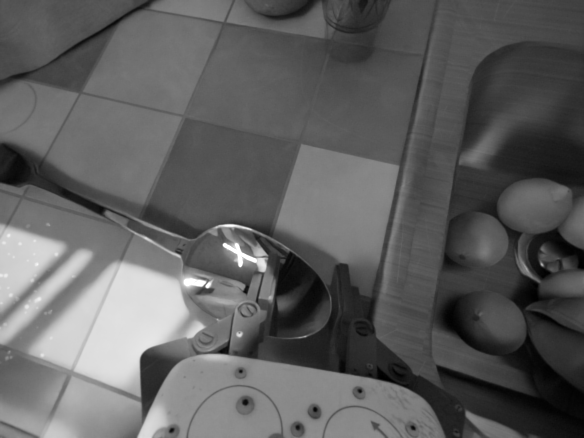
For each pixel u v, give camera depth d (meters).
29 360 0.206
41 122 0.262
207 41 0.273
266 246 0.201
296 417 0.097
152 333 0.204
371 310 0.195
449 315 0.347
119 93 0.265
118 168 0.243
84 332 0.208
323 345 0.193
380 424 0.099
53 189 0.225
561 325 0.335
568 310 0.280
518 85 0.278
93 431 0.191
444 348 0.338
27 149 0.256
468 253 0.315
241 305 0.148
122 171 0.242
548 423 0.250
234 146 0.240
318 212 0.219
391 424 0.100
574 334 0.298
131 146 0.248
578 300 0.282
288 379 0.110
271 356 0.194
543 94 0.279
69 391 0.199
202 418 0.095
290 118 0.243
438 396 0.126
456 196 0.386
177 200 0.231
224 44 0.270
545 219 0.316
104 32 0.286
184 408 0.097
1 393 0.202
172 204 0.230
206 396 0.101
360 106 0.241
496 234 0.309
